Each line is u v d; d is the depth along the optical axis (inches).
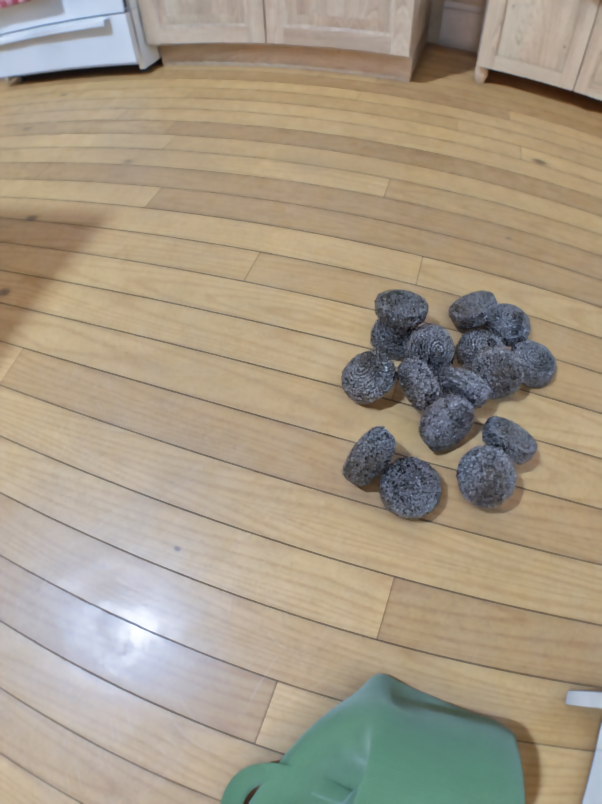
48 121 50.04
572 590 20.85
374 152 40.82
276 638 20.65
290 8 43.97
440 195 37.07
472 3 52.17
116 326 30.63
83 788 16.73
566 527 22.58
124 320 30.87
